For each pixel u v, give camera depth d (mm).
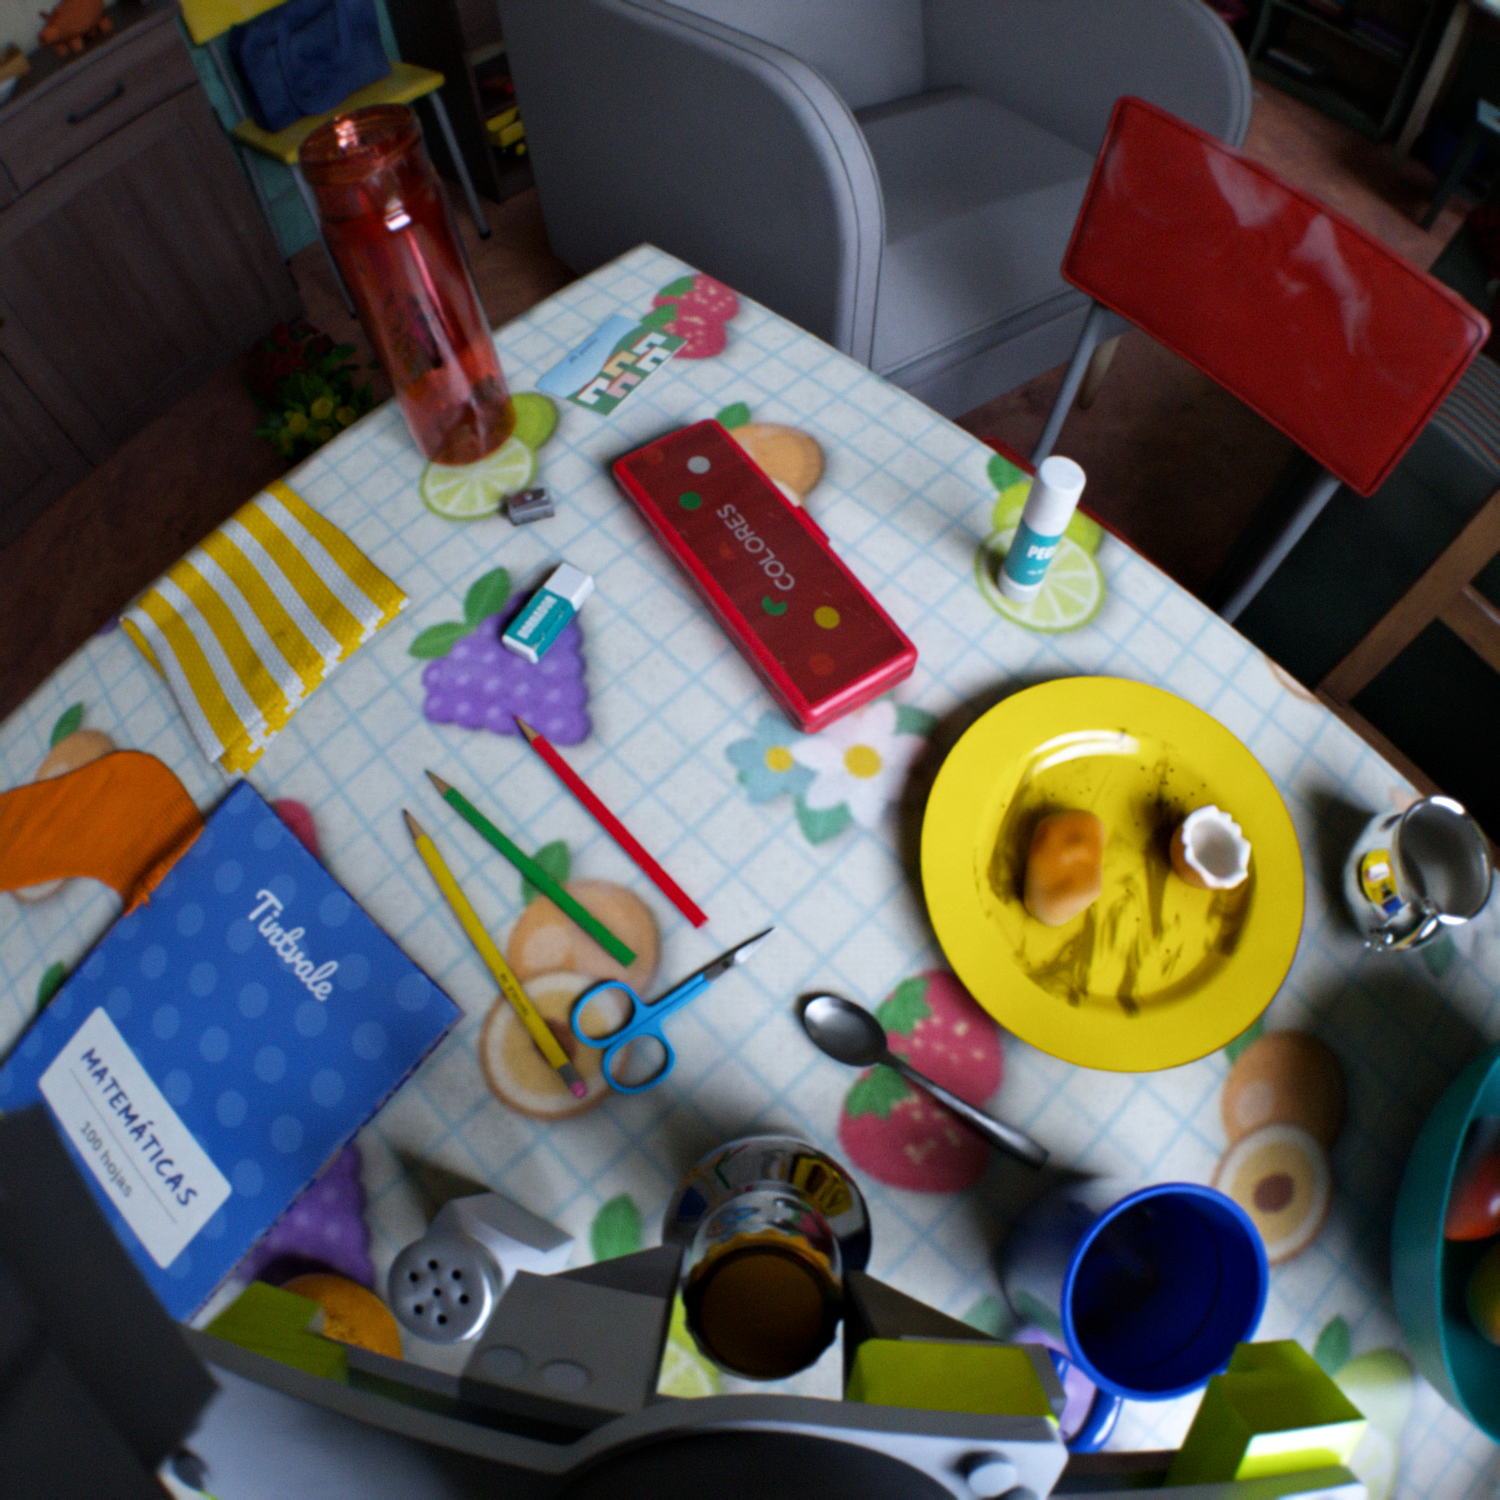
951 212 1040
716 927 407
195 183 1265
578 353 569
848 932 404
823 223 793
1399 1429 281
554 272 1770
